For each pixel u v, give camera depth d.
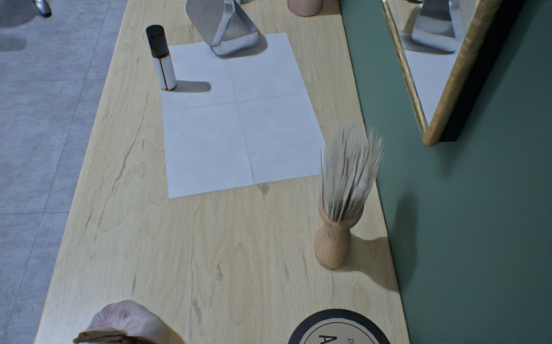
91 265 0.404
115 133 0.498
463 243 0.266
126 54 0.578
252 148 0.486
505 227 0.220
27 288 1.245
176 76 0.554
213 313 0.379
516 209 0.210
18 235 1.343
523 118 0.202
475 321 0.254
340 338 0.325
